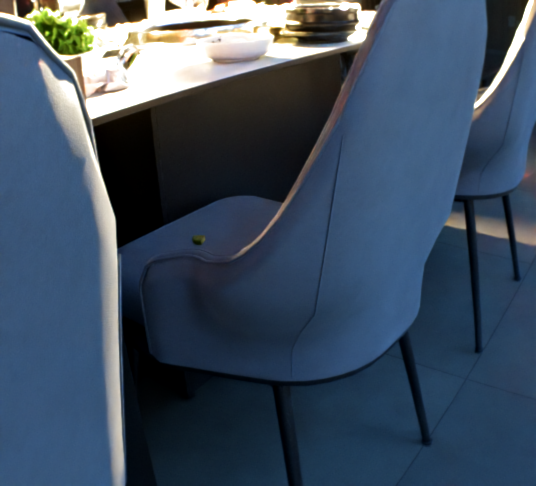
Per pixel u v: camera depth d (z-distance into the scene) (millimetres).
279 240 625
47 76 240
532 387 1288
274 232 628
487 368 1372
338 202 612
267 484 1104
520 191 2382
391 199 674
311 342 757
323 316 698
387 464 1128
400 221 722
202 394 1365
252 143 1296
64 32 976
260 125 1305
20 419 270
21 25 218
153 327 817
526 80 1172
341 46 1149
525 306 1601
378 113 580
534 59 1160
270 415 1288
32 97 231
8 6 551
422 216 782
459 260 1874
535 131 3205
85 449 340
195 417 1293
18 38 219
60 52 999
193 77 903
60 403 302
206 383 1401
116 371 375
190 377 1289
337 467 1133
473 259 1381
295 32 1161
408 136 649
